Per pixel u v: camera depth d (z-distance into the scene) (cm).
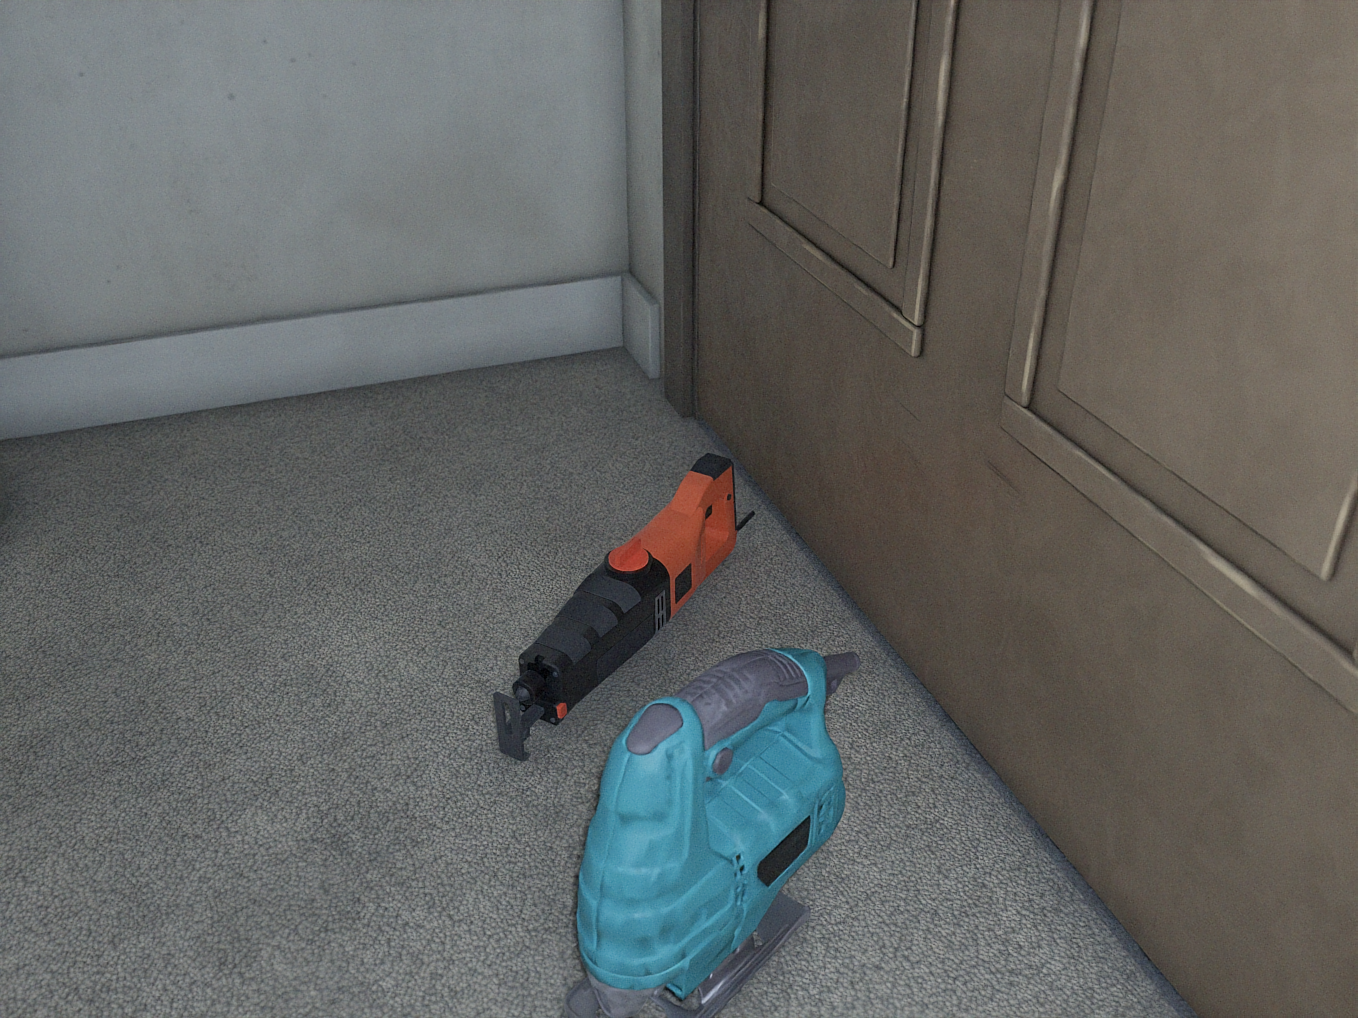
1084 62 63.1
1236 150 54.3
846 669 75.4
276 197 125.6
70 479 120.5
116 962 73.7
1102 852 74.7
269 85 120.4
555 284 139.2
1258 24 52.0
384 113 125.2
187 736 90.0
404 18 121.6
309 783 86.0
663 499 117.2
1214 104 55.0
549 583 105.9
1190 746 65.3
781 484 111.4
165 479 120.5
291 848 81.1
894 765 87.4
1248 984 64.5
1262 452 56.1
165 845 81.3
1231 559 60.0
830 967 73.3
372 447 125.7
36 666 96.7
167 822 83.0
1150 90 58.5
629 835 61.8
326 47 120.5
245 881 78.8
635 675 95.7
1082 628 72.5
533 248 137.5
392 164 127.9
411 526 113.4
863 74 83.4
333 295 132.5
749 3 99.4
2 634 100.1
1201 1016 68.6
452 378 138.8
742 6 100.7
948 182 77.1
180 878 79.0
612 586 93.2
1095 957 73.8
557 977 72.7
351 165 126.6
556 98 130.3
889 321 85.9
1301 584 56.1
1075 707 74.6
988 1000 71.4
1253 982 64.1
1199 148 56.3
